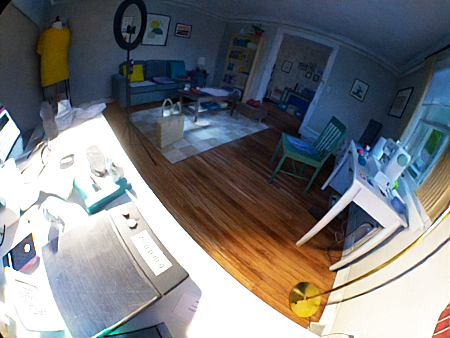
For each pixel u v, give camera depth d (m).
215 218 1.194
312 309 0.729
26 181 0.201
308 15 1.612
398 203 0.547
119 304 0.137
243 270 0.924
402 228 0.563
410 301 0.197
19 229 0.117
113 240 0.208
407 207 0.592
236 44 3.045
